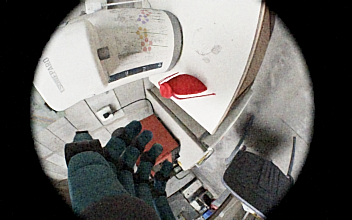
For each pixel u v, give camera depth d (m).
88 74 0.067
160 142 0.362
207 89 0.192
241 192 0.198
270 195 0.129
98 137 0.493
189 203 2.425
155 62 0.181
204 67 0.171
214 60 0.143
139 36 0.118
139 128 0.075
